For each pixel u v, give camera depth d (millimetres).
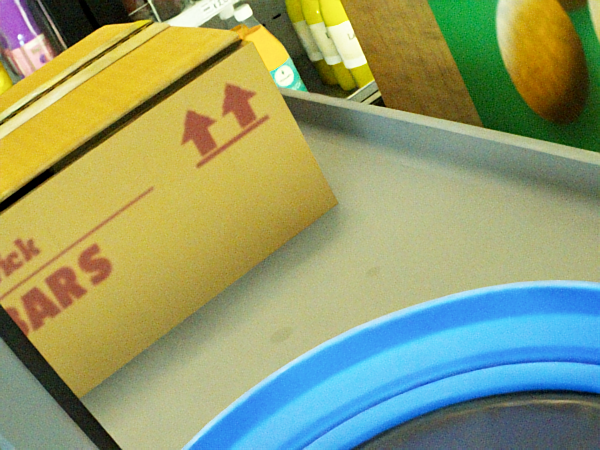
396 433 310
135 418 395
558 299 283
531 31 482
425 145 457
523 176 399
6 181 407
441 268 383
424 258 395
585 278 335
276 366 380
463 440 292
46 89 504
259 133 446
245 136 443
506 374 296
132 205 425
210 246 445
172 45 462
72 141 411
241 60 436
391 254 410
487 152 412
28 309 412
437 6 541
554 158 371
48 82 515
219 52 439
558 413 283
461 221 405
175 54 446
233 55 434
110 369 434
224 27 2493
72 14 1722
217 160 439
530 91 516
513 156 396
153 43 483
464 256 383
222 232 447
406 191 450
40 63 1800
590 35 445
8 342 71
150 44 484
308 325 394
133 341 437
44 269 412
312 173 462
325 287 412
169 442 369
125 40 513
